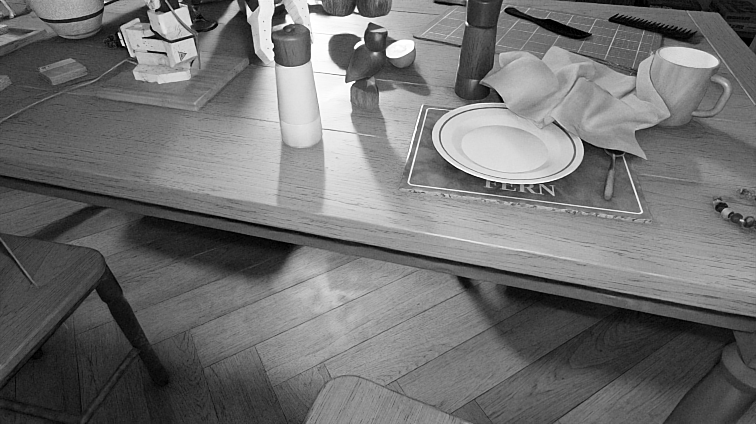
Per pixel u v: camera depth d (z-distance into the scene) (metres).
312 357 1.230
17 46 0.907
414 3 1.121
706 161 0.616
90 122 0.694
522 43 0.920
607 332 1.289
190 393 1.154
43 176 0.629
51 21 0.896
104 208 1.692
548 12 1.061
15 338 0.750
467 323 1.311
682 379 1.182
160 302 1.368
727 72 0.825
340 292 1.396
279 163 0.613
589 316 1.329
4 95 0.760
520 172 0.573
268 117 0.705
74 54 0.888
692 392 0.688
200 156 0.626
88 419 0.934
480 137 0.640
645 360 1.223
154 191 0.588
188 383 1.175
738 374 0.599
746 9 2.797
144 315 1.333
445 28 0.984
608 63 0.826
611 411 1.119
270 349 1.249
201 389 1.162
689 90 0.640
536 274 0.508
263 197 0.559
